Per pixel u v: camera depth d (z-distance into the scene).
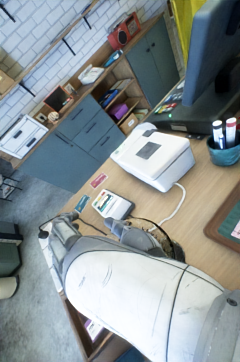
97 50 1.599
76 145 1.650
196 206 0.375
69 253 0.113
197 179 0.409
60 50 1.437
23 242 2.199
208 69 0.339
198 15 0.234
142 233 0.124
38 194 2.738
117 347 0.312
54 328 1.290
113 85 1.877
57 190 2.458
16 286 1.765
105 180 0.610
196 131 0.474
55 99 1.441
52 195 2.459
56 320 1.318
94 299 0.095
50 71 1.470
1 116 1.422
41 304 1.484
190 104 0.404
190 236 0.347
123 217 0.447
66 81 1.587
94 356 0.302
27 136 1.336
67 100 1.474
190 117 0.455
